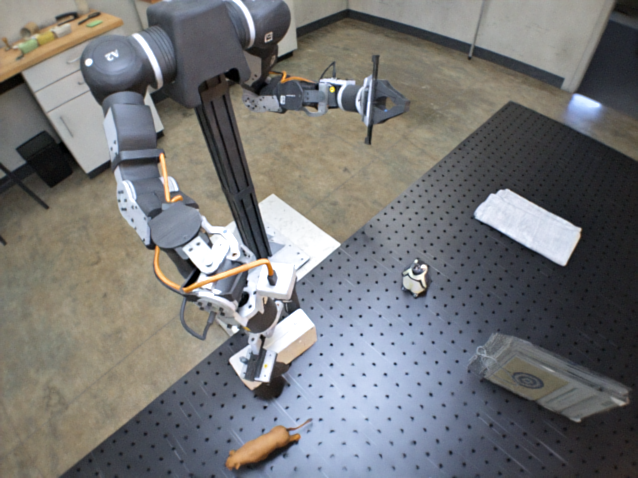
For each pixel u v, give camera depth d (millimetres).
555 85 2687
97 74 462
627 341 551
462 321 603
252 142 2309
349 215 1858
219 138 715
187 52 531
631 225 718
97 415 1244
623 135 2257
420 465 463
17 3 1657
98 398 1288
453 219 753
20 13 1698
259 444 441
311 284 666
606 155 879
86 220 1929
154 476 462
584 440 459
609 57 3136
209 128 706
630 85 2755
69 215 1964
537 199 781
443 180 832
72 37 1619
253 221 953
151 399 1289
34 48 1582
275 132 2368
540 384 452
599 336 563
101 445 487
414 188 818
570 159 870
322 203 1922
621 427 462
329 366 565
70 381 1330
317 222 1836
